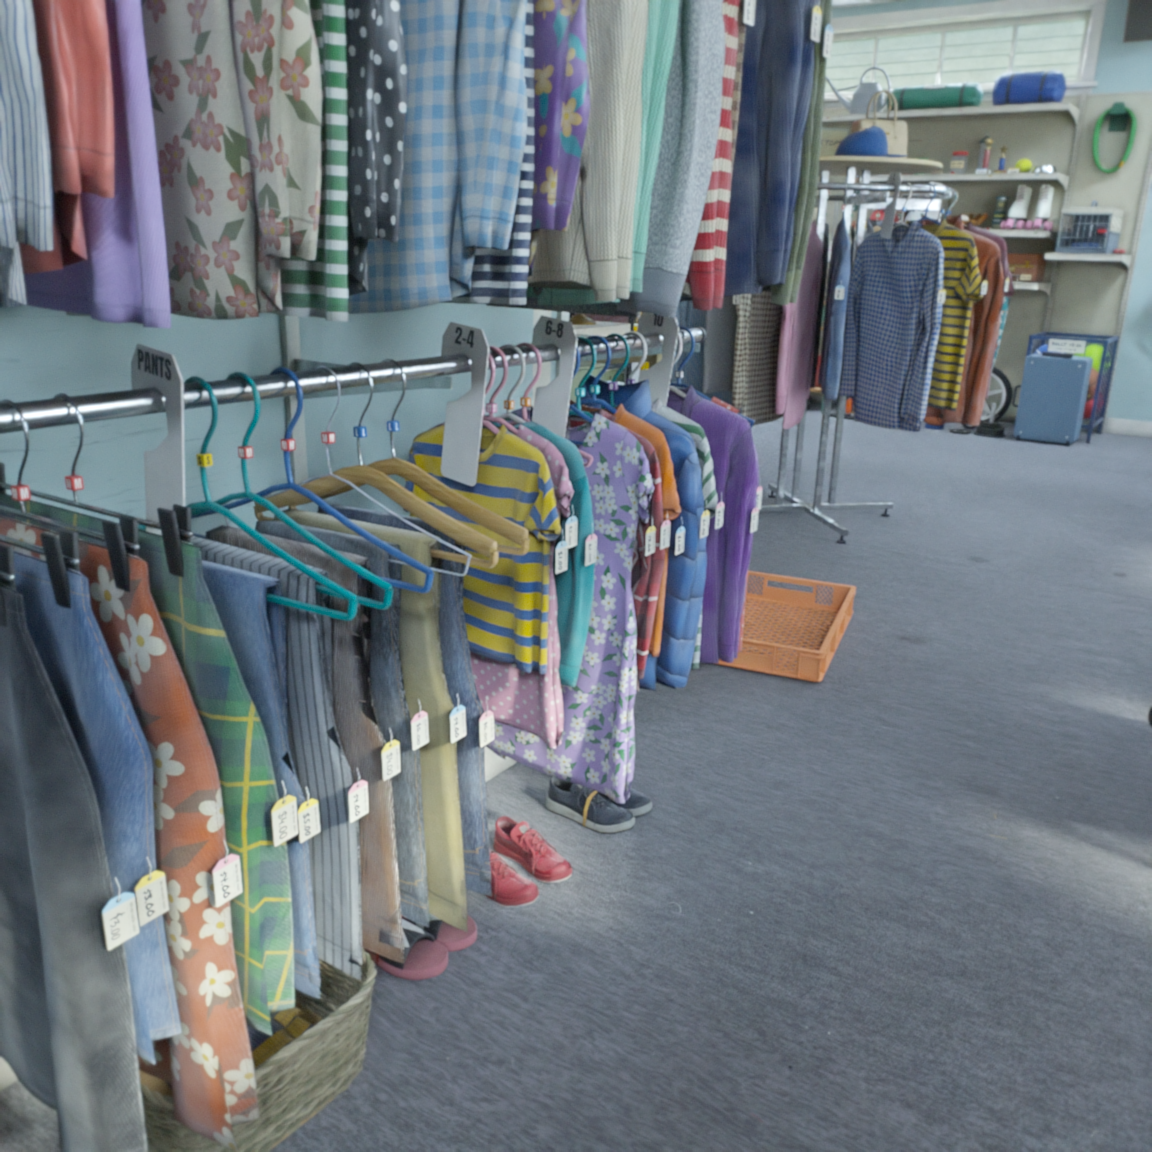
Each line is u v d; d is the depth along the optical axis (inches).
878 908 69.33
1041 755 91.12
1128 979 63.11
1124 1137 51.77
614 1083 54.32
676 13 48.25
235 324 56.03
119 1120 35.16
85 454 50.33
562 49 40.50
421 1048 56.35
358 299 45.26
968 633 119.96
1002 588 136.43
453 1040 56.97
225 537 48.72
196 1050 37.42
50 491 49.23
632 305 55.33
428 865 53.13
